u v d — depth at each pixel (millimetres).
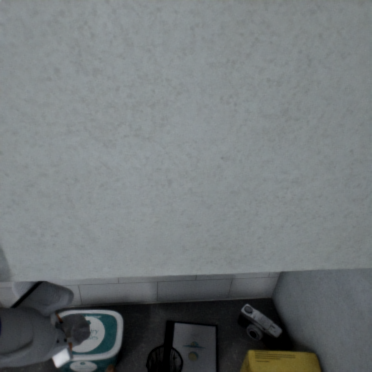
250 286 967
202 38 238
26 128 264
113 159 290
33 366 803
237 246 374
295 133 293
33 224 324
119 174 300
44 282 499
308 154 308
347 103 281
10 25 221
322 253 397
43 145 275
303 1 231
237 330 916
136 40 234
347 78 268
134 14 224
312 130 293
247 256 386
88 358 739
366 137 304
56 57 235
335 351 681
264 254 387
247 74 257
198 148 292
